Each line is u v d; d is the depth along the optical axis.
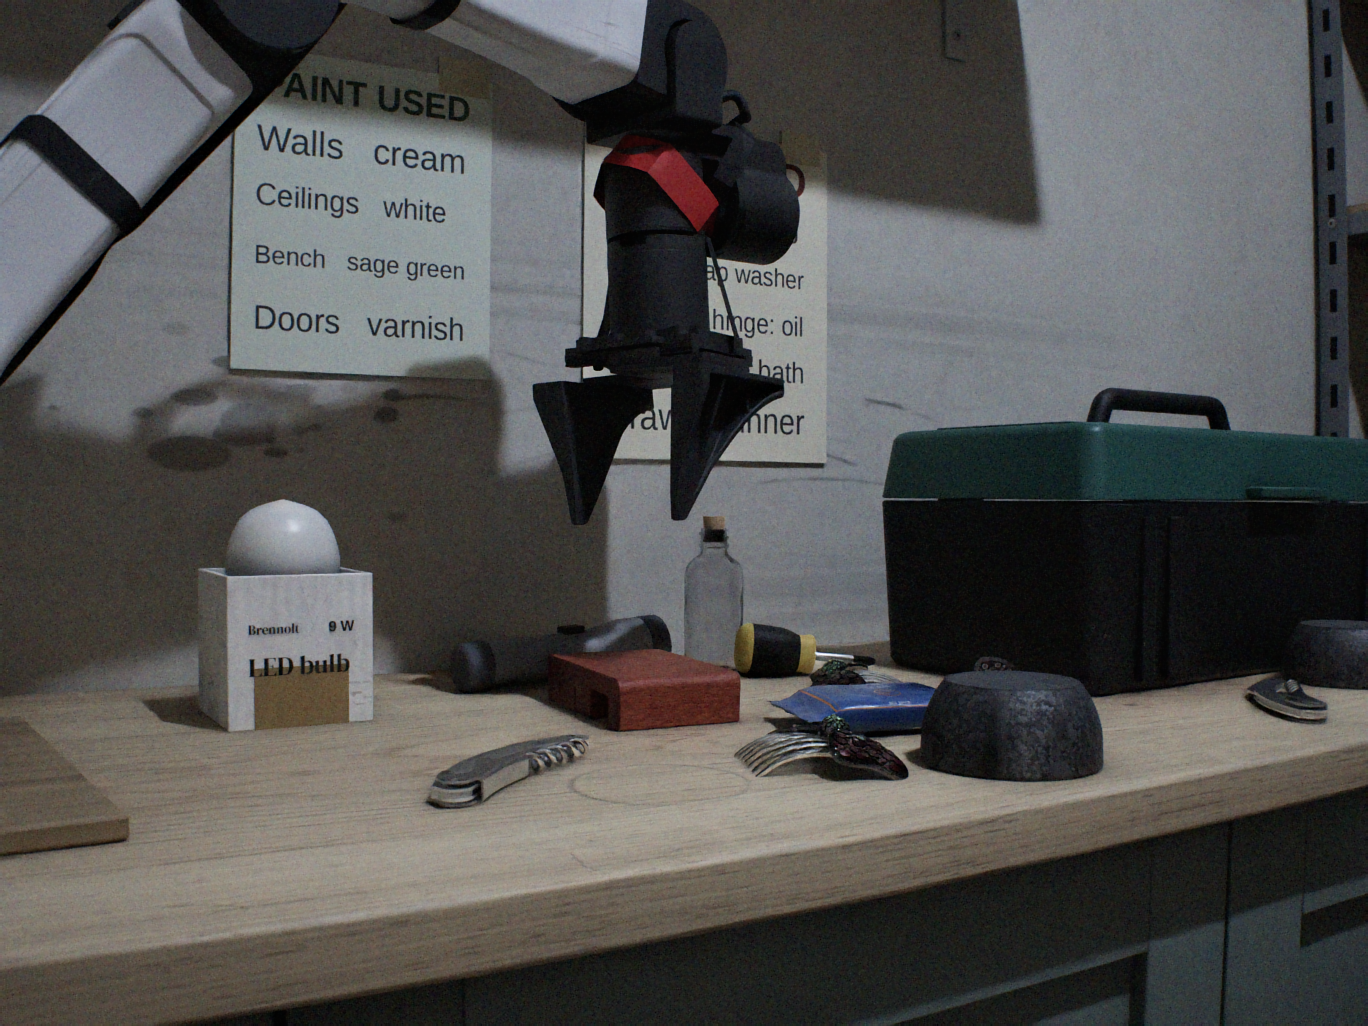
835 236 0.999
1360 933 0.647
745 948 0.438
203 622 0.658
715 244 0.747
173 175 0.559
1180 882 0.556
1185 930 0.559
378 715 0.663
